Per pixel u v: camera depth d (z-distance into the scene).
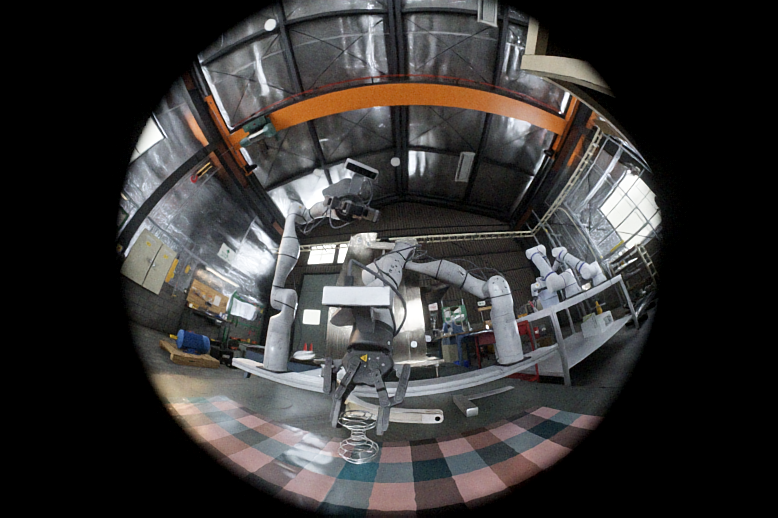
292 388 0.331
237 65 1.625
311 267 6.800
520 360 0.349
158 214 1.382
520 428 0.095
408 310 0.678
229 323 3.033
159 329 1.129
